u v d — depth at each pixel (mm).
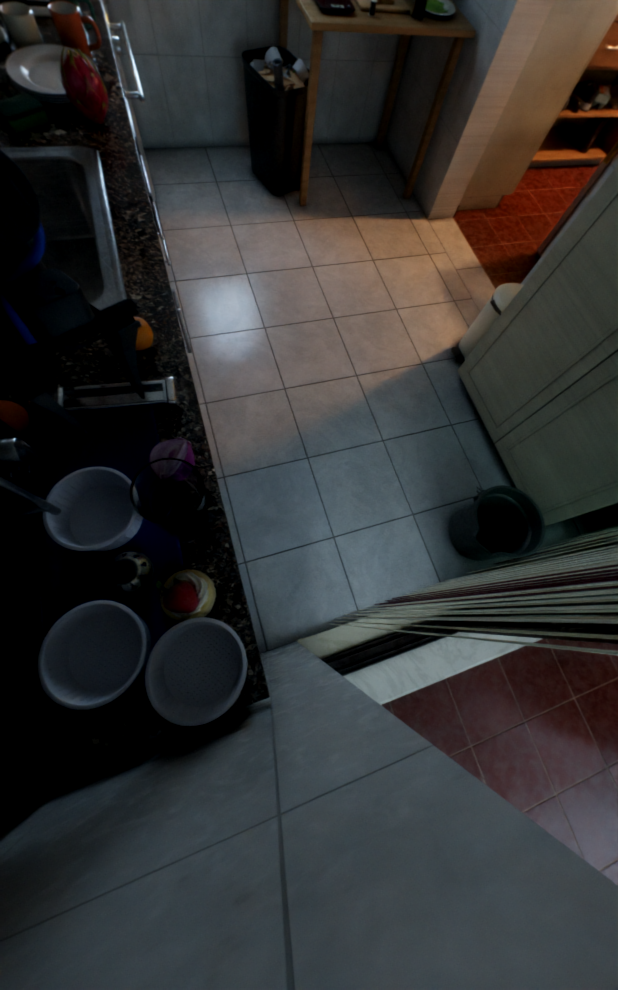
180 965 147
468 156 2063
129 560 519
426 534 1604
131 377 402
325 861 179
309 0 1585
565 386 1307
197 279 1932
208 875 197
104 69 956
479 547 1444
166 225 2034
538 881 134
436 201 2262
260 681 515
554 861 140
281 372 1797
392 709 1347
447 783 210
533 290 1335
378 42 2106
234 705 501
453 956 118
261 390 1746
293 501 1574
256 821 235
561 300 1245
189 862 214
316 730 364
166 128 2176
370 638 1393
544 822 1287
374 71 2220
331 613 1435
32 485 527
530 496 1582
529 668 1463
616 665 1515
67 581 525
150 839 255
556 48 1765
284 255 2076
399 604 1157
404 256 2208
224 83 2072
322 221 2218
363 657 1365
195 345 1784
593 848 1279
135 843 257
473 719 1371
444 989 110
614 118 2713
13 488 407
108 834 284
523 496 1445
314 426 1716
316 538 1531
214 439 1627
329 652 1357
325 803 230
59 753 458
